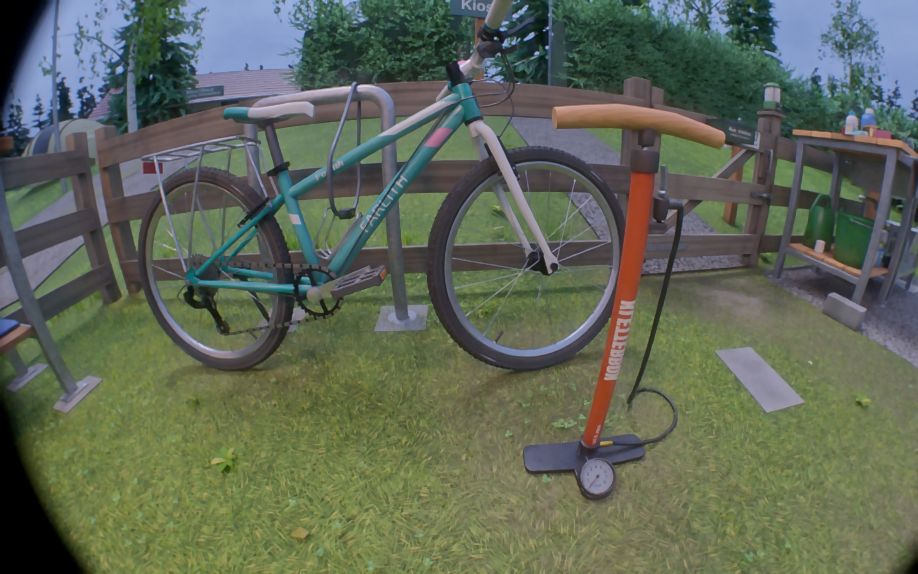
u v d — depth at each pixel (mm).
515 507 468
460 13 2468
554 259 764
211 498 369
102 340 687
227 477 425
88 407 417
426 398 735
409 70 4778
